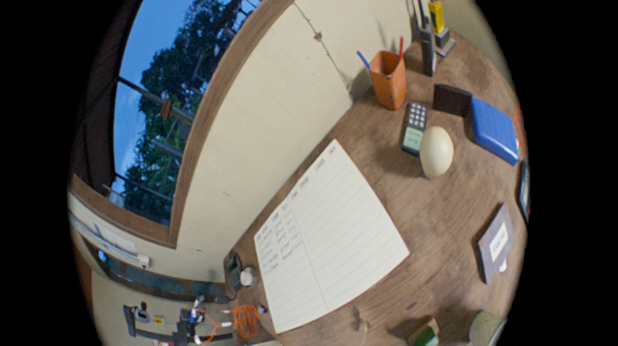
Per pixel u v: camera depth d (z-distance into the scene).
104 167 0.578
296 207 0.397
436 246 0.165
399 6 0.175
